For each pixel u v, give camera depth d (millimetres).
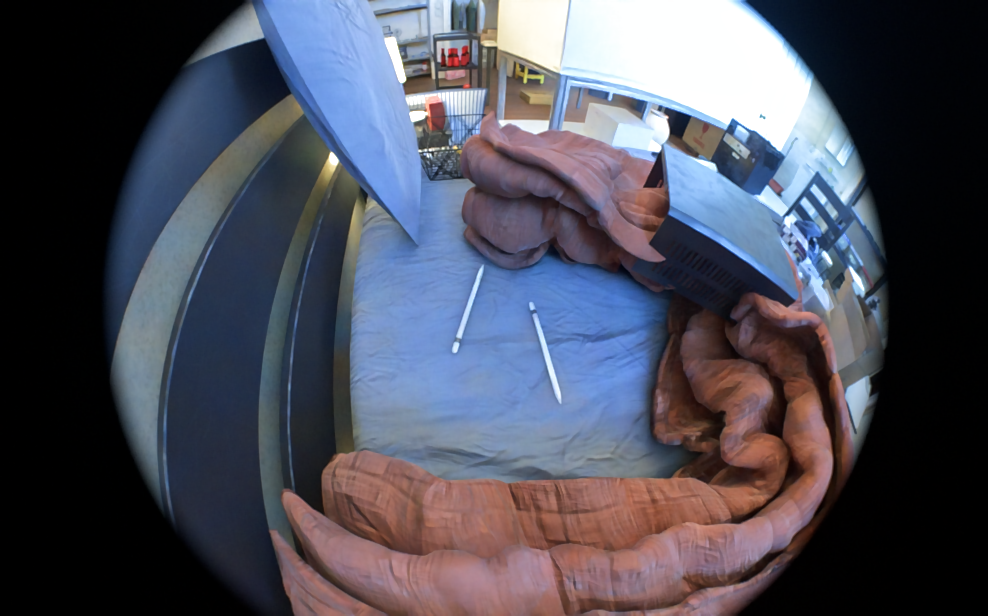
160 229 79
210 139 116
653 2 371
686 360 324
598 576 124
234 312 179
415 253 503
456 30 3301
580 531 194
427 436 337
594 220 342
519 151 299
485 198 433
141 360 84
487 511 205
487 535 180
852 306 280
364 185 369
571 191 308
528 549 147
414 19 2535
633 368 398
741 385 229
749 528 101
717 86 648
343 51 197
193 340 118
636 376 391
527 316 441
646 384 383
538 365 399
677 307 439
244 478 129
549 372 387
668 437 291
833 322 380
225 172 221
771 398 205
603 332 431
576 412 362
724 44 436
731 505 156
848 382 287
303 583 81
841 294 410
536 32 684
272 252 255
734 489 177
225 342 160
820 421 119
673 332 404
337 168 499
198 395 111
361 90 258
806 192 763
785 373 193
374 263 488
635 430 345
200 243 190
